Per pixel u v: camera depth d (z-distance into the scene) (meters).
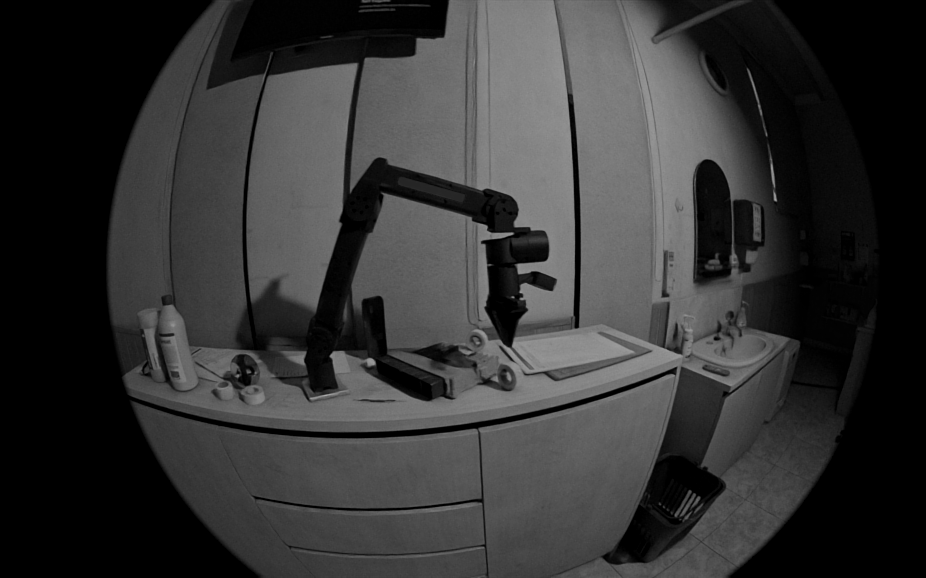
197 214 0.648
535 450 0.588
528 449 0.582
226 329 0.719
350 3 0.627
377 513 0.497
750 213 1.322
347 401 0.535
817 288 2.248
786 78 1.767
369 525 0.487
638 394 0.665
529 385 0.639
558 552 0.684
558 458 0.611
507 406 0.556
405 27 0.711
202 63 0.552
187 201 0.625
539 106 1.007
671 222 1.246
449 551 0.569
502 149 0.982
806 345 2.348
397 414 0.511
